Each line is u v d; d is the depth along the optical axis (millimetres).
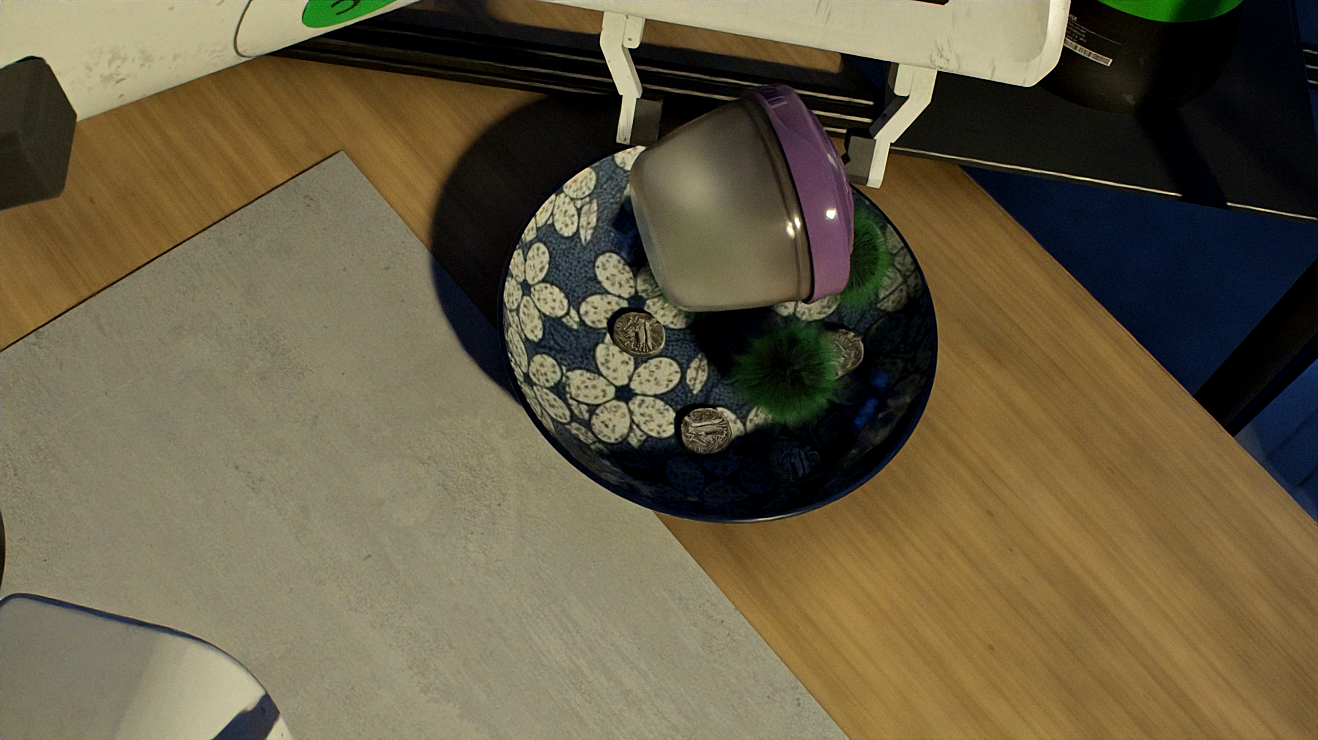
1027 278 764
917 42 502
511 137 771
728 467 686
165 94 763
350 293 718
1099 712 661
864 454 675
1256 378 749
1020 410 728
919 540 691
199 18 202
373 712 628
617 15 512
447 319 717
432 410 695
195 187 739
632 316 716
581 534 674
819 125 506
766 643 660
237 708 299
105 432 673
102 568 644
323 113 767
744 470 686
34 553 644
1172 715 664
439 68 776
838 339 713
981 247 770
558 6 814
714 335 719
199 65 217
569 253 716
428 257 732
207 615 640
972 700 658
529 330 690
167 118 756
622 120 526
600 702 640
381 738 623
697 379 707
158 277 712
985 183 1890
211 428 679
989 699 659
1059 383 737
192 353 696
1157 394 740
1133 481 717
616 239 730
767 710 646
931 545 691
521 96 784
